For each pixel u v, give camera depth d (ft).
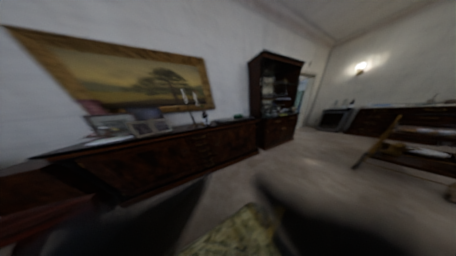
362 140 5.873
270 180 3.402
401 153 2.992
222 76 4.115
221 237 0.716
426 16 4.408
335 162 4.055
